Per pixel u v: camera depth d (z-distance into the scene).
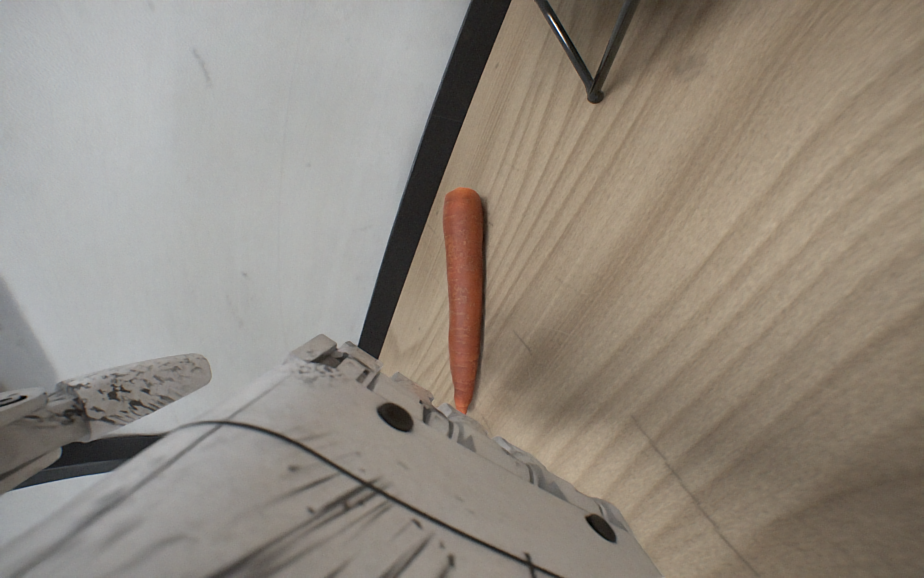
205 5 0.176
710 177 0.100
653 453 0.105
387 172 0.292
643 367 0.115
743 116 0.090
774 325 0.080
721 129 0.097
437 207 0.300
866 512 0.061
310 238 0.304
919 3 0.064
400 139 0.278
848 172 0.069
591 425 0.131
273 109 0.230
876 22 0.068
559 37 0.133
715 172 0.098
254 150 0.243
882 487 0.060
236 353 0.352
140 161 0.215
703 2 0.101
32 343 0.258
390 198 0.308
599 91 0.137
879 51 0.067
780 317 0.079
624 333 0.124
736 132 0.092
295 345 0.374
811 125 0.075
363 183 0.291
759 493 0.076
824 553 0.065
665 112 0.115
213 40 0.189
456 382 0.203
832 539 0.064
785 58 0.080
